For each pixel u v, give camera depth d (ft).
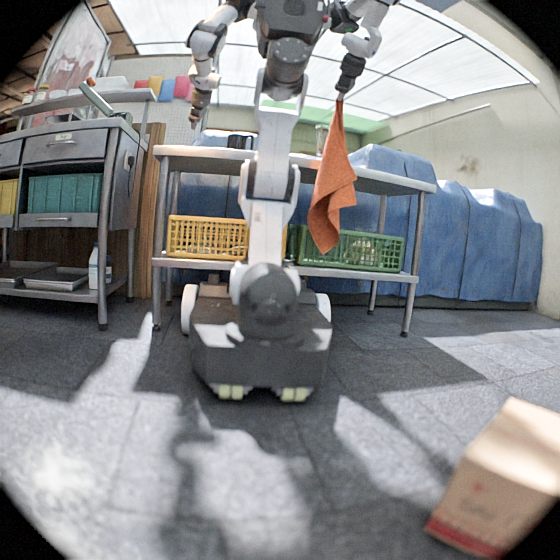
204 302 3.867
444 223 6.935
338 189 3.719
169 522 1.348
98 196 3.758
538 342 5.073
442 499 1.311
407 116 16.146
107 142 3.639
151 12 6.887
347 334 5.031
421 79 11.030
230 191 5.904
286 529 1.432
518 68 6.582
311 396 3.033
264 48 3.091
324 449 2.222
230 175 5.521
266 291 2.565
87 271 4.971
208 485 1.721
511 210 7.512
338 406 2.874
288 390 2.793
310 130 21.877
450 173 12.897
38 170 3.696
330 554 1.249
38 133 3.167
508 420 1.501
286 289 2.603
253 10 2.977
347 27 3.201
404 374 3.652
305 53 2.578
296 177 3.530
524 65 7.044
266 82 3.075
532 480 0.925
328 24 3.171
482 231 7.226
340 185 3.698
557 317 7.284
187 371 3.256
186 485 1.683
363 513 1.565
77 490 1.346
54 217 3.539
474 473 1.189
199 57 2.980
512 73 7.172
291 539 1.357
